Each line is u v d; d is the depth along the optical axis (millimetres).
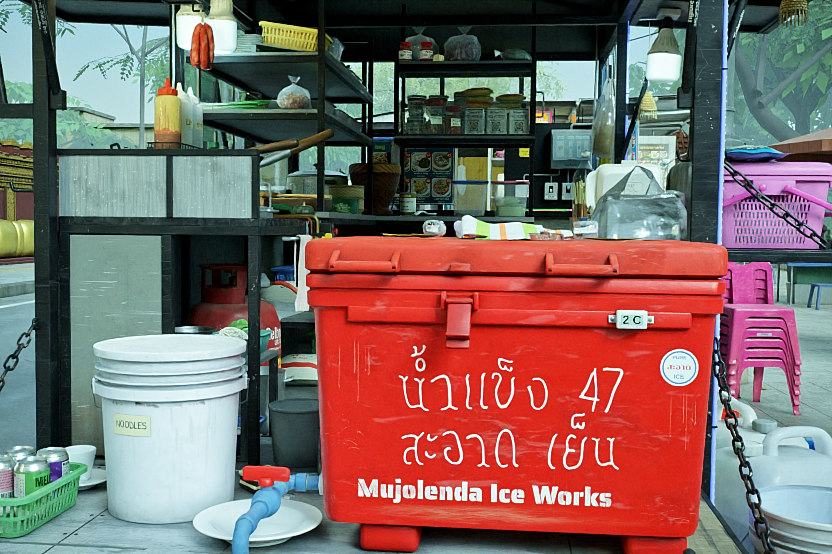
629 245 1523
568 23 3750
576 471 1568
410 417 1590
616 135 3747
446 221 4056
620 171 2406
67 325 2250
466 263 1546
